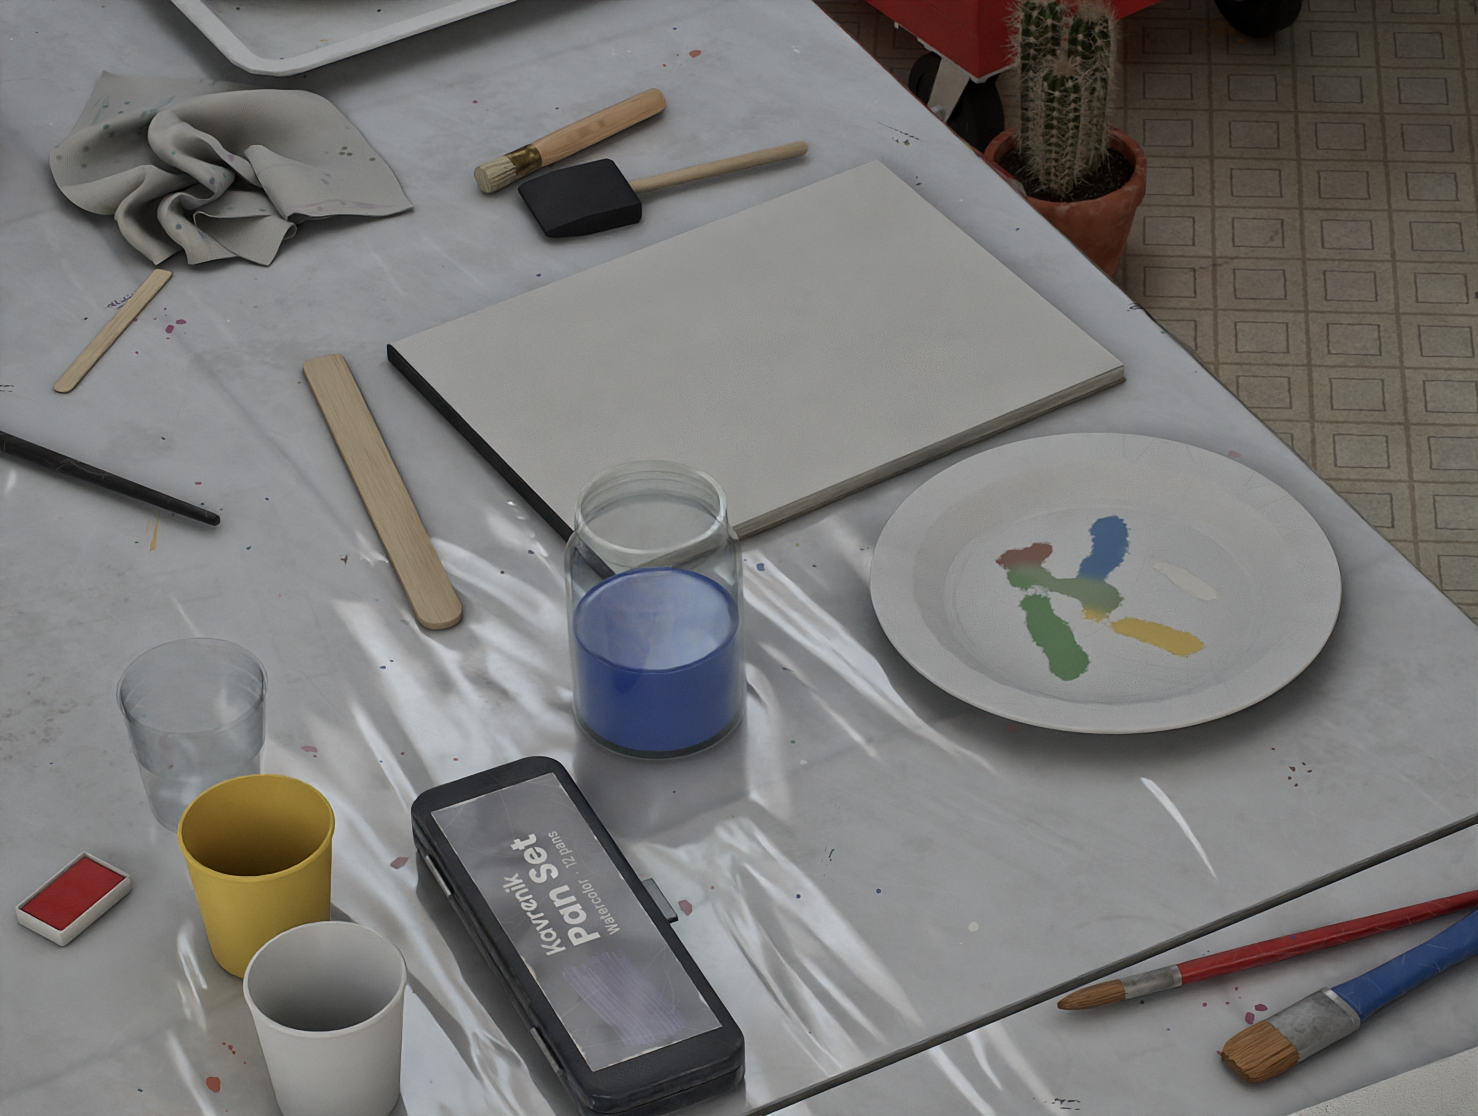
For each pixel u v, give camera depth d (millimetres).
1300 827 1970
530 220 2361
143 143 2426
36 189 2396
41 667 2080
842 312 2270
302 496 2177
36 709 2055
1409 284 3531
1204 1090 1845
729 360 2239
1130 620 2080
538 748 2025
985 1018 1887
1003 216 2352
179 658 2082
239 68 2487
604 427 2198
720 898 1943
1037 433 2202
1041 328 2254
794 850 1966
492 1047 1875
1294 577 2084
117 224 2368
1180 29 3838
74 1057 1876
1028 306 2269
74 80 2481
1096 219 3442
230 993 1904
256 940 1888
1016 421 2206
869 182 2362
